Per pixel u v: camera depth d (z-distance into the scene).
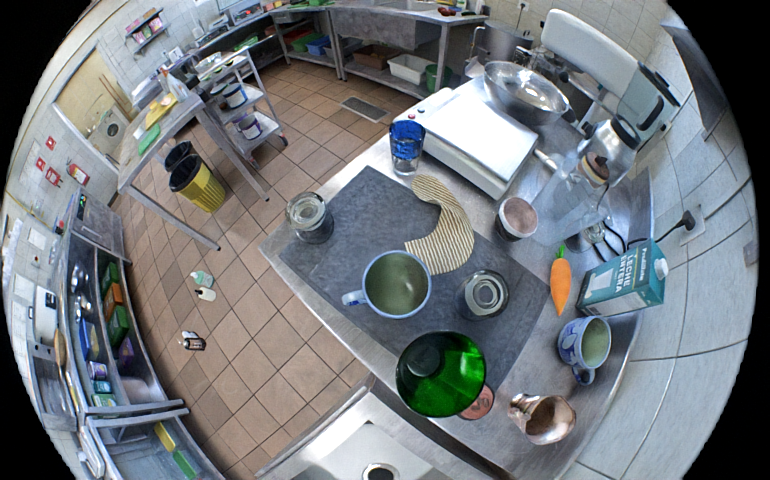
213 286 1.330
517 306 0.347
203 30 1.355
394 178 0.453
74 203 0.738
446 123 0.417
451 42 1.516
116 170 1.711
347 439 0.407
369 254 0.394
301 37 2.246
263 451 0.937
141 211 1.675
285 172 1.623
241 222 1.491
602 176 0.357
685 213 0.160
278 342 1.194
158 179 1.816
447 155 0.422
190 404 1.022
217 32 1.385
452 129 0.410
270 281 1.326
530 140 0.400
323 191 0.451
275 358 1.161
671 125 0.225
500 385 0.303
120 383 0.592
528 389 0.297
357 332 0.354
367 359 0.338
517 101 0.410
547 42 0.457
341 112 1.844
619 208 0.408
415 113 0.454
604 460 0.113
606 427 0.163
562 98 0.425
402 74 1.675
